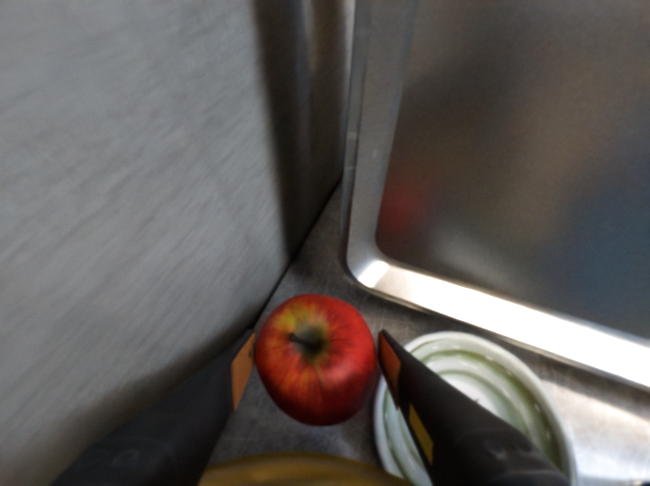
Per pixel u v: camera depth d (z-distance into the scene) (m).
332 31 0.185
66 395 0.092
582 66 0.094
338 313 0.140
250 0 0.114
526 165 0.120
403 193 0.152
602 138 0.104
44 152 0.069
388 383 0.127
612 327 0.152
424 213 0.155
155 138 0.094
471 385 0.160
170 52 0.090
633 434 0.150
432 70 0.112
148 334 0.117
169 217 0.109
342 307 0.144
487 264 0.159
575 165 0.113
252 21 0.118
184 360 0.144
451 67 0.109
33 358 0.080
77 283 0.085
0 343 0.072
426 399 0.088
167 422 0.072
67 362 0.089
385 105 0.124
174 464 0.067
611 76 0.093
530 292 0.159
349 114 0.116
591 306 0.149
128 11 0.076
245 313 0.190
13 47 0.059
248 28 0.117
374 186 0.153
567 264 0.140
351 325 0.137
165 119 0.095
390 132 0.134
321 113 0.207
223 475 0.095
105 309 0.096
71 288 0.084
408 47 0.110
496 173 0.127
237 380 0.114
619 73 0.092
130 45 0.079
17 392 0.079
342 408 0.123
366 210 0.161
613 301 0.143
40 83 0.064
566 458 0.128
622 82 0.093
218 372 0.100
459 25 0.100
